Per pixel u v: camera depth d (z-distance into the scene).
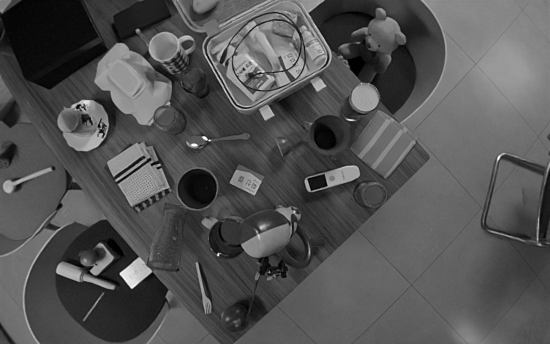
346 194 0.820
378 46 0.885
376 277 1.546
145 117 0.791
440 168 1.569
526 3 1.613
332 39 1.081
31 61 0.691
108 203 0.814
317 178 0.792
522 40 1.602
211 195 0.808
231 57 0.754
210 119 0.825
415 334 1.537
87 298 1.039
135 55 0.787
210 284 0.809
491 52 1.597
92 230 1.049
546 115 1.587
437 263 1.551
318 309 1.538
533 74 1.595
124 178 0.795
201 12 0.801
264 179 0.820
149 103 0.783
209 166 0.820
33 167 1.055
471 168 1.571
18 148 1.057
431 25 0.967
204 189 0.807
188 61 0.825
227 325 0.747
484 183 1.569
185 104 0.826
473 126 1.579
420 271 1.549
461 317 1.541
